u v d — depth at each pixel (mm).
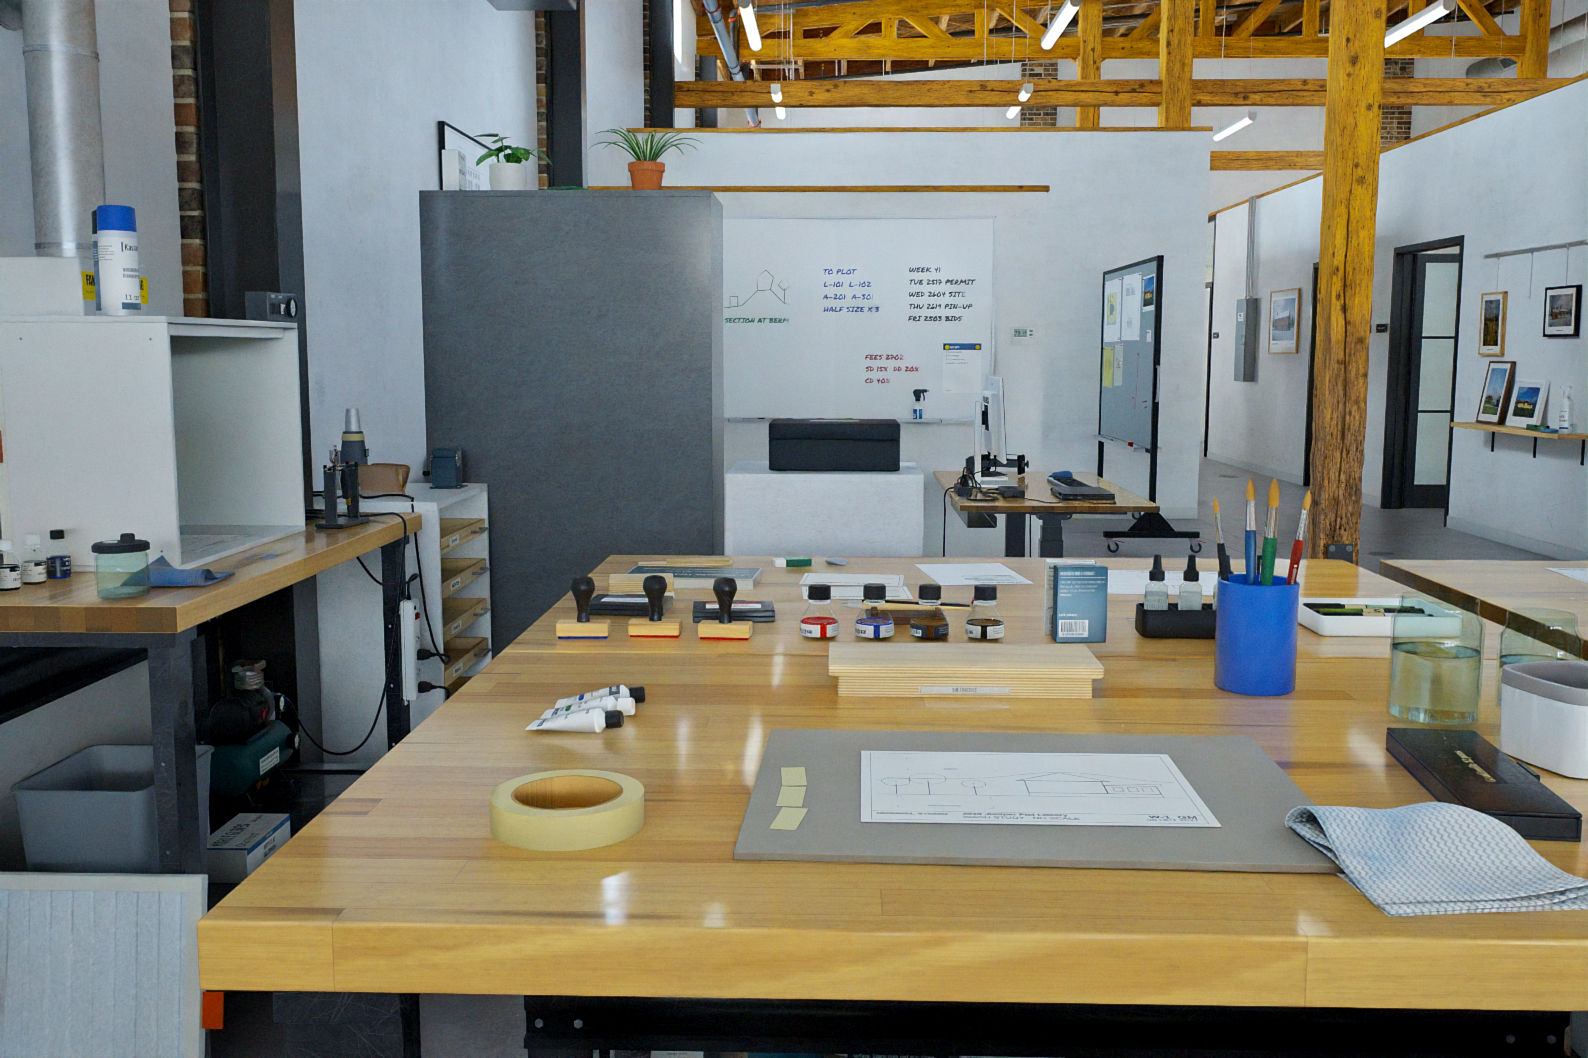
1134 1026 1541
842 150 10828
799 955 827
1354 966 818
